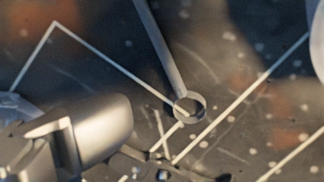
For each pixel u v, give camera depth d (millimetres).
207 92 446
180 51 423
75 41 425
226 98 448
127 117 279
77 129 265
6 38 429
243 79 434
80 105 273
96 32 418
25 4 407
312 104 444
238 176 505
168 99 454
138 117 469
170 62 418
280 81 432
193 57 425
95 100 276
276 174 499
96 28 416
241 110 455
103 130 271
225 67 428
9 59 442
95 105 273
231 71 430
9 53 438
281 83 433
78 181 271
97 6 404
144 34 416
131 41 421
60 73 447
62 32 421
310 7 342
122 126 277
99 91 455
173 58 427
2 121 467
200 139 479
